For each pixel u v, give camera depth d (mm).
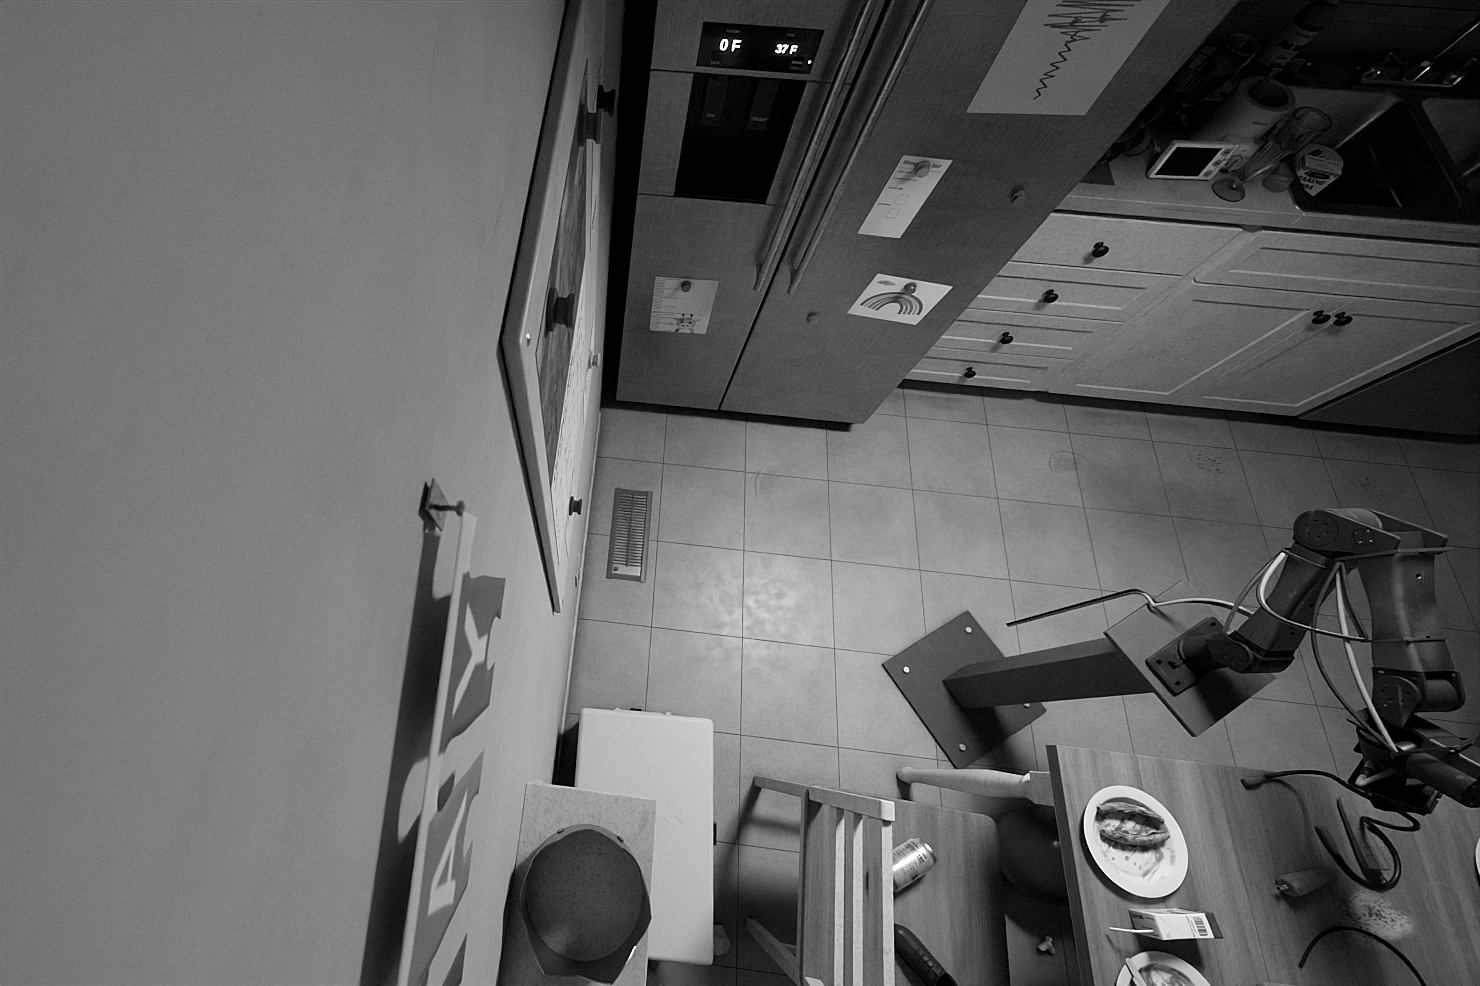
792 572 2051
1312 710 1881
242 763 114
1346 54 1620
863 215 1348
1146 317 1788
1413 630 862
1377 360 1840
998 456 2206
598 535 2104
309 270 119
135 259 77
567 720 1882
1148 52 995
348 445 144
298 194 112
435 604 238
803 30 1024
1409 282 1575
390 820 210
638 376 2034
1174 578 2036
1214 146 1388
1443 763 832
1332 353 1836
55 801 74
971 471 2185
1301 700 1892
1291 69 1572
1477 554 2061
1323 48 1613
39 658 69
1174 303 1719
